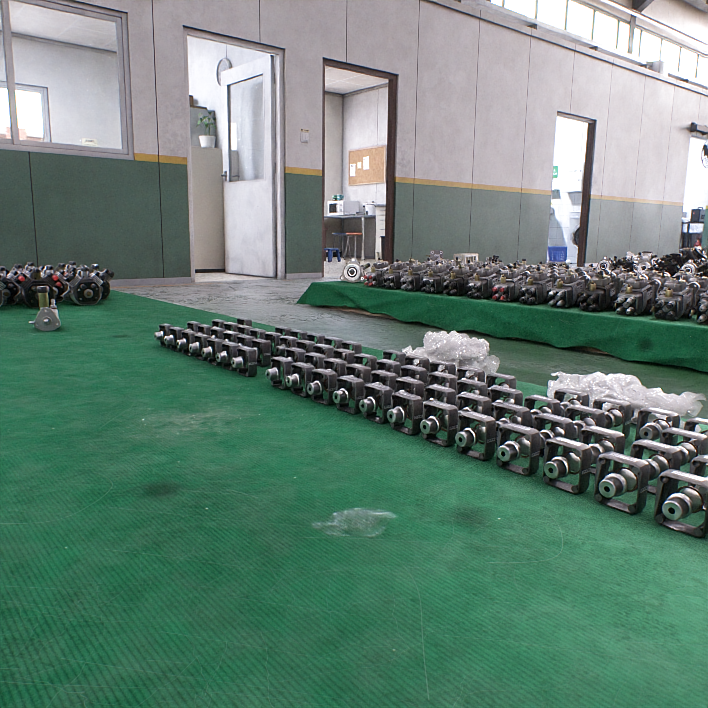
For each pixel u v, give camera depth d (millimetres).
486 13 7328
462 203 7606
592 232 9492
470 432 847
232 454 862
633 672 443
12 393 1166
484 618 503
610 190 9628
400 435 953
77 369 1372
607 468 729
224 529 645
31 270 2677
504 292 2931
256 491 740
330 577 559
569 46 8402
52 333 1840
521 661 453
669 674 442
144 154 5146
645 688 428
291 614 504
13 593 526
